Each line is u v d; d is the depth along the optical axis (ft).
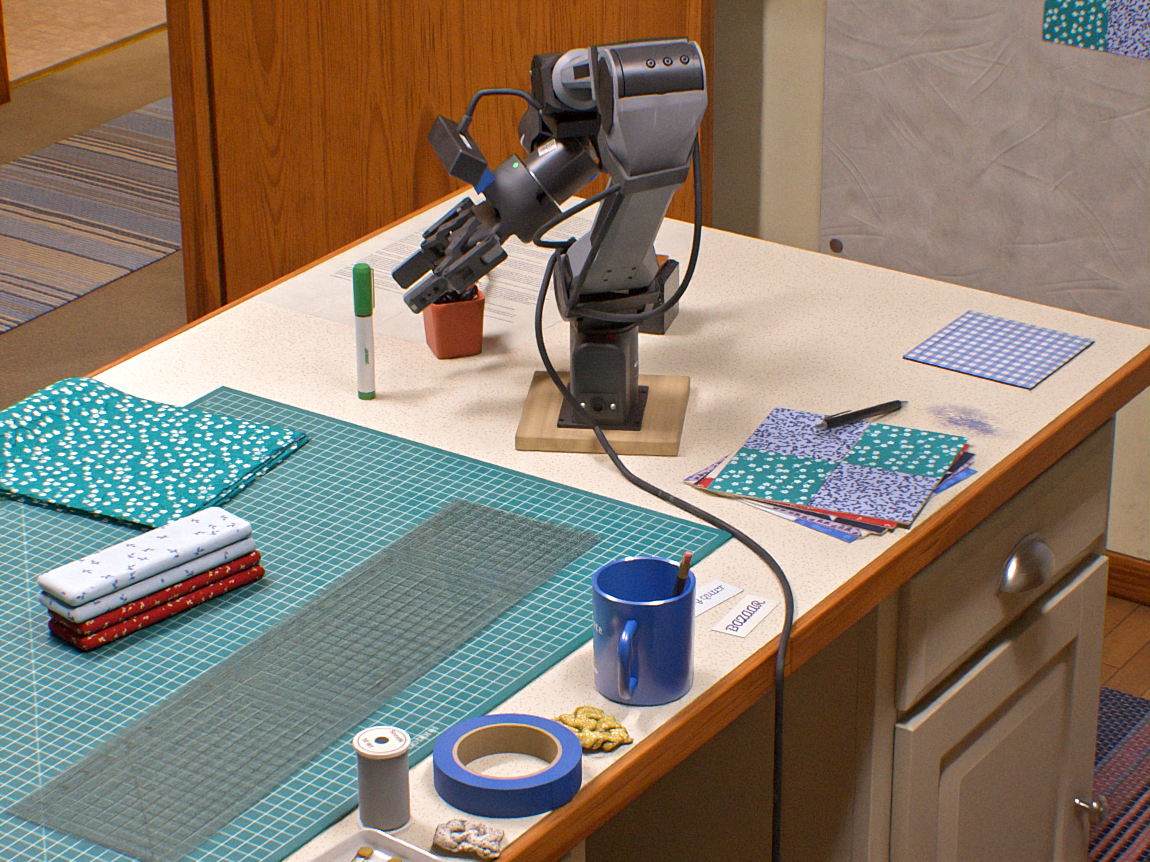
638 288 9.342
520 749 7.791
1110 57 13.655
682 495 9.122
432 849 7.399
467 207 9.794
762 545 8.826
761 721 9.532
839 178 14.700
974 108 14.142
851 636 9.210
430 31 15.290
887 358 10.019
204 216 16.863
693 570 8.690
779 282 10.613
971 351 10.039
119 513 8.958
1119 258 13.998
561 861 7.802
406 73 15.483
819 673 9.332
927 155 14.376
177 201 19.683
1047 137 13.981
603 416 9.398
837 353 10.059
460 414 9.653
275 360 10.044
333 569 8.692
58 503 9.023
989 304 10.422
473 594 8.528
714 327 10.262
